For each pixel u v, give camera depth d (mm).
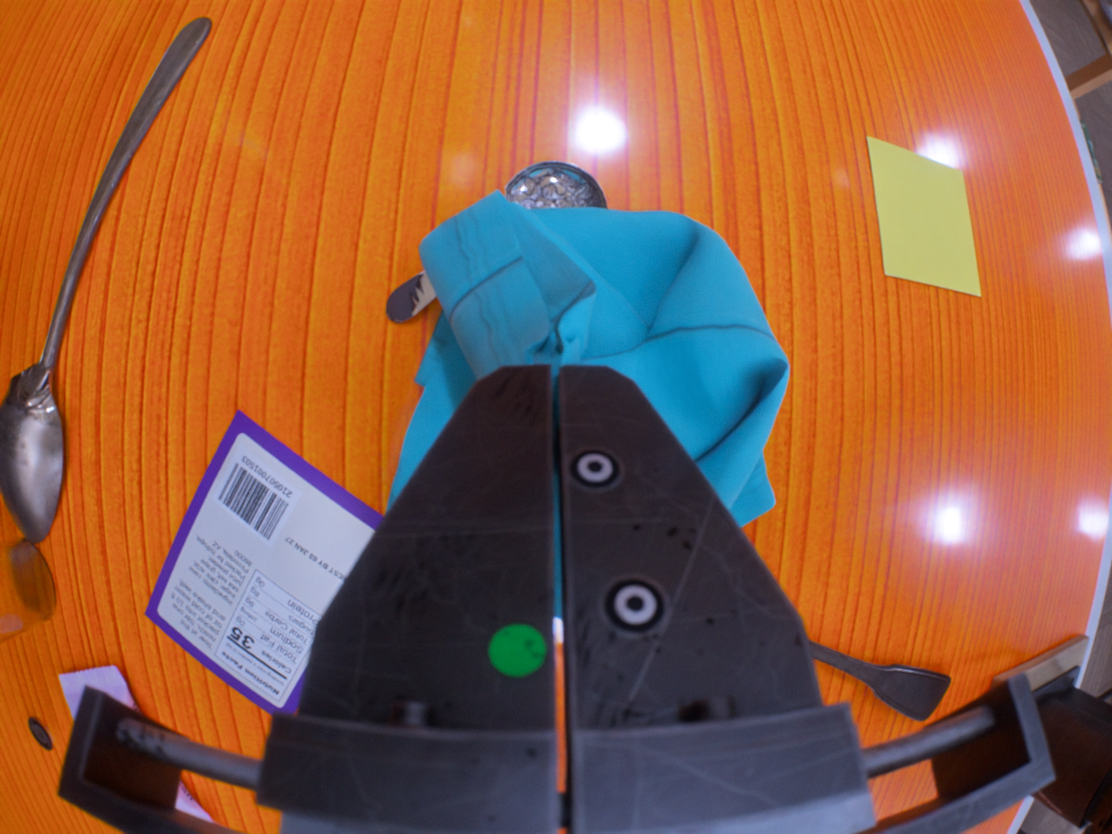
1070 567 225
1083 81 784
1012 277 219
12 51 171
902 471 211
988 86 221
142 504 186
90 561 183
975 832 224
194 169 188
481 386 101
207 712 187
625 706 57
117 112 183
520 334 134
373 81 194
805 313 207
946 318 214
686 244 186
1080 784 134
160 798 55
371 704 57
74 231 182
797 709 55
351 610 67
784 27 208
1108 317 229
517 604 68
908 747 52
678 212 203
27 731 175
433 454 88
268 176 191
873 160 210
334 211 193
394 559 73
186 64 183
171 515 187
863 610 210
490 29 197
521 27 198
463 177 197
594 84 201
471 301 156
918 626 213
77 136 181
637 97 202
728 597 68
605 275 190
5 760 170
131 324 186
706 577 71
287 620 189
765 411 146
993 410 217
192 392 188
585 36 200
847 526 209
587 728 55
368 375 194
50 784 175
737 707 56
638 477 85
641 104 202
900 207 211
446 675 60
